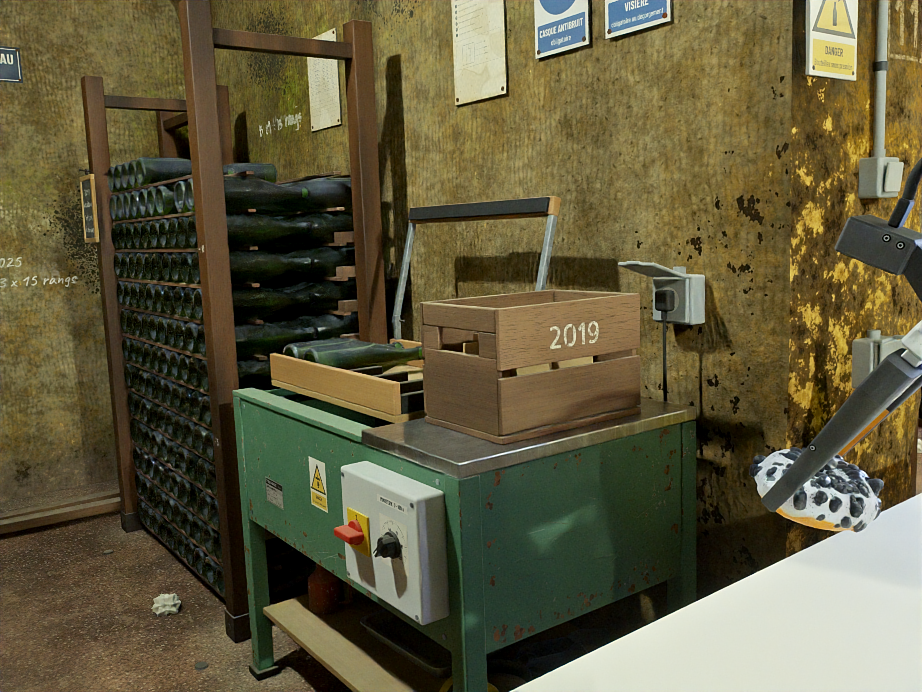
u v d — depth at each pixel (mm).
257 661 2004
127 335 2920
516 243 2053
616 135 1754
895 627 654
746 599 712
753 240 1512
